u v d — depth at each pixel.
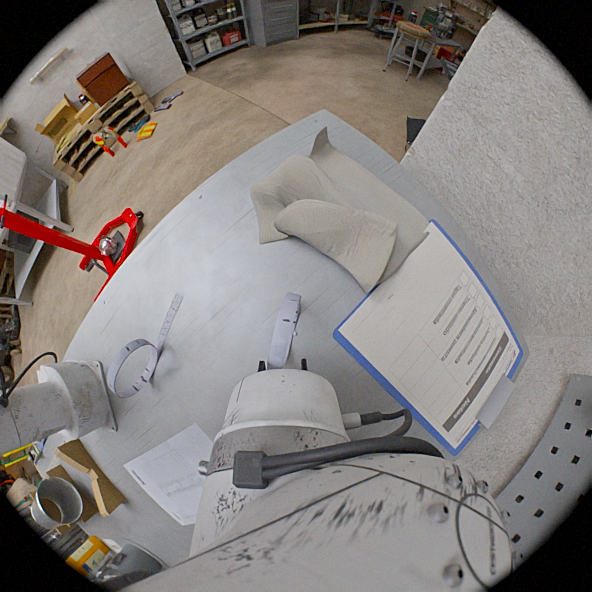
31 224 0.475
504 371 0.227
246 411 0.102
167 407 0.235
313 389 0.118
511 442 0.155
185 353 0.244
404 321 0.240
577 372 0.110
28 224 0.452
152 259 0.258
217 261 0.256
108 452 0.222
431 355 0.235
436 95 1.391
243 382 0.129
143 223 1.225
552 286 0.171
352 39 1.571
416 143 0.254
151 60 1.004
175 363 0.243
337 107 1.324
